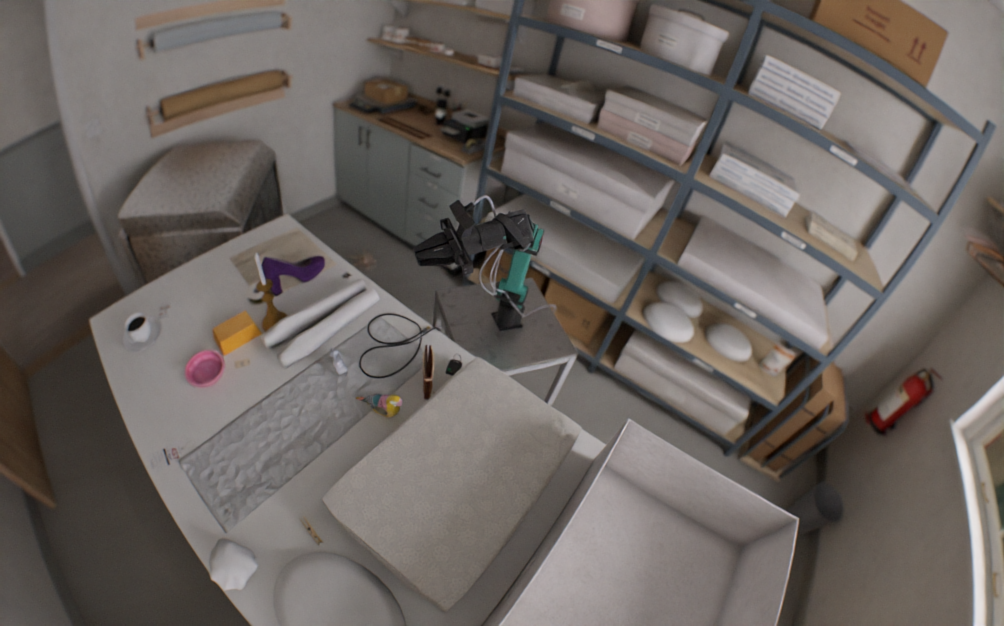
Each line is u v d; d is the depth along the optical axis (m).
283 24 1.841
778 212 1.468
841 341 1.402
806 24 0.976
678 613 0.675
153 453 0.665
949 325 1.378
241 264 1.202
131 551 0.944
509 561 0.738
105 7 0.927
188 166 1.475
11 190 1.317
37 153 1.438
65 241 1.923
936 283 1.388
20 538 0.535
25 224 1.523
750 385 1.798
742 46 1.149
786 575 0.576
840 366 1.922
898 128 1.253
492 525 0.720
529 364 1.270
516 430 0.903
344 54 2.392
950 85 0.986
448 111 2.659
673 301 2.117
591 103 1.682
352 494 0.701
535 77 1.868
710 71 1.440
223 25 1.476
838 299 1.790
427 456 0.805
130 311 0.922
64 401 1.236
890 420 1.477
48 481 0.901
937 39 0.723
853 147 1.189
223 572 0.503
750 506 0.742
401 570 0.611
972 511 0.708
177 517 0.588
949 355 1.292
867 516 1.321
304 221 2.871
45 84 1.273
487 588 0.683
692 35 1.306
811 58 1.370
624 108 1.596
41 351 1.338
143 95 1.378
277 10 1.785
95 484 1.057
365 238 2.870
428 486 0.754
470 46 2.347
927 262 1.390
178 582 0.957
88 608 0.639
